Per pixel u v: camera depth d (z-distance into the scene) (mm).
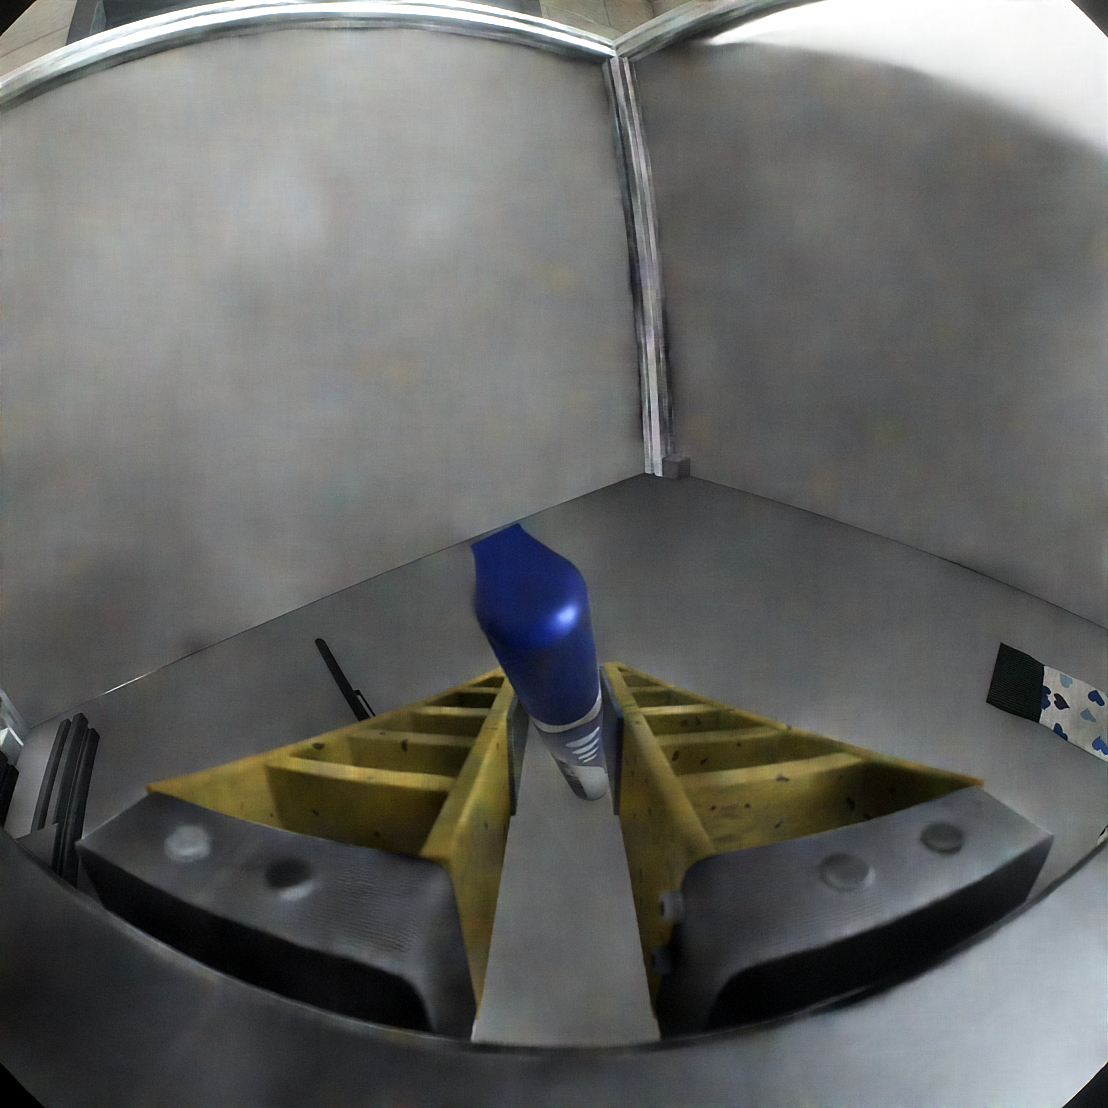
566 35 300
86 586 269
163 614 324
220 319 284
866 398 363
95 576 273
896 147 218
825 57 206
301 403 353
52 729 243
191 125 189
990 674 216
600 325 508
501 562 63
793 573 366
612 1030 108
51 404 210
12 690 222
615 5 625
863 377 357
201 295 266
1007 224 177
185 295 258
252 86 201
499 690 84
